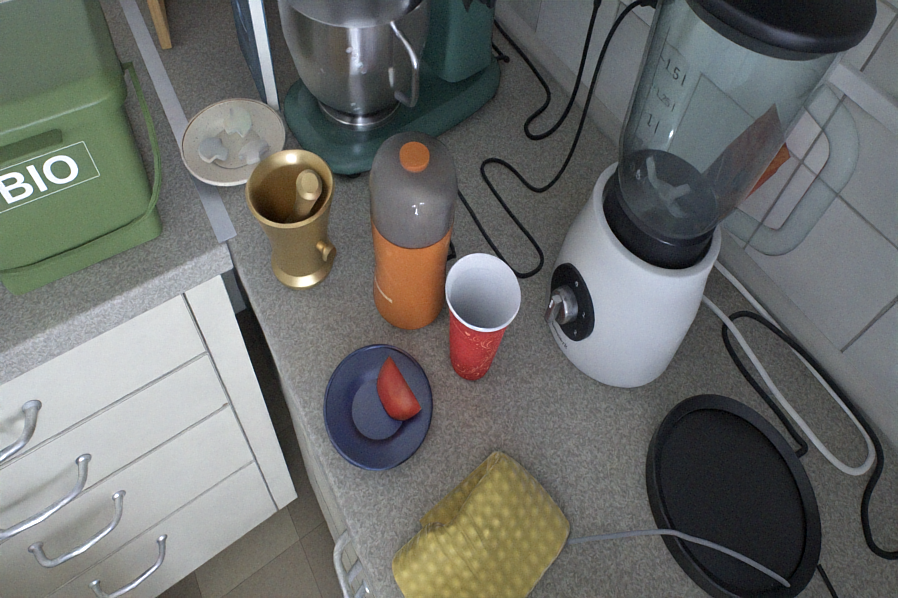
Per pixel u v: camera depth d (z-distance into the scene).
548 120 0.852
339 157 0.724
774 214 0.657
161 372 0.766
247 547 1.339
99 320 0.623
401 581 0.482
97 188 0.579
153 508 0.960
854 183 0.567
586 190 0.780
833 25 0.335
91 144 0.545
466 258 0.558
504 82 0.891
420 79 0.816
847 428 0.620
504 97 0.871
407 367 0.593
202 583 1.290
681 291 0.513
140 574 1.073
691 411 0.597
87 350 0.663
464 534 0.483
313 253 0.623
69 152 0.537
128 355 0.709
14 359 0.585
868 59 0.522
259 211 0.587
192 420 0.876
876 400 0.618
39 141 0.495
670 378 0.634
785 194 0.637
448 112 0.789
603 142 0.837
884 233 0.558
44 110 0.494
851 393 0.635
